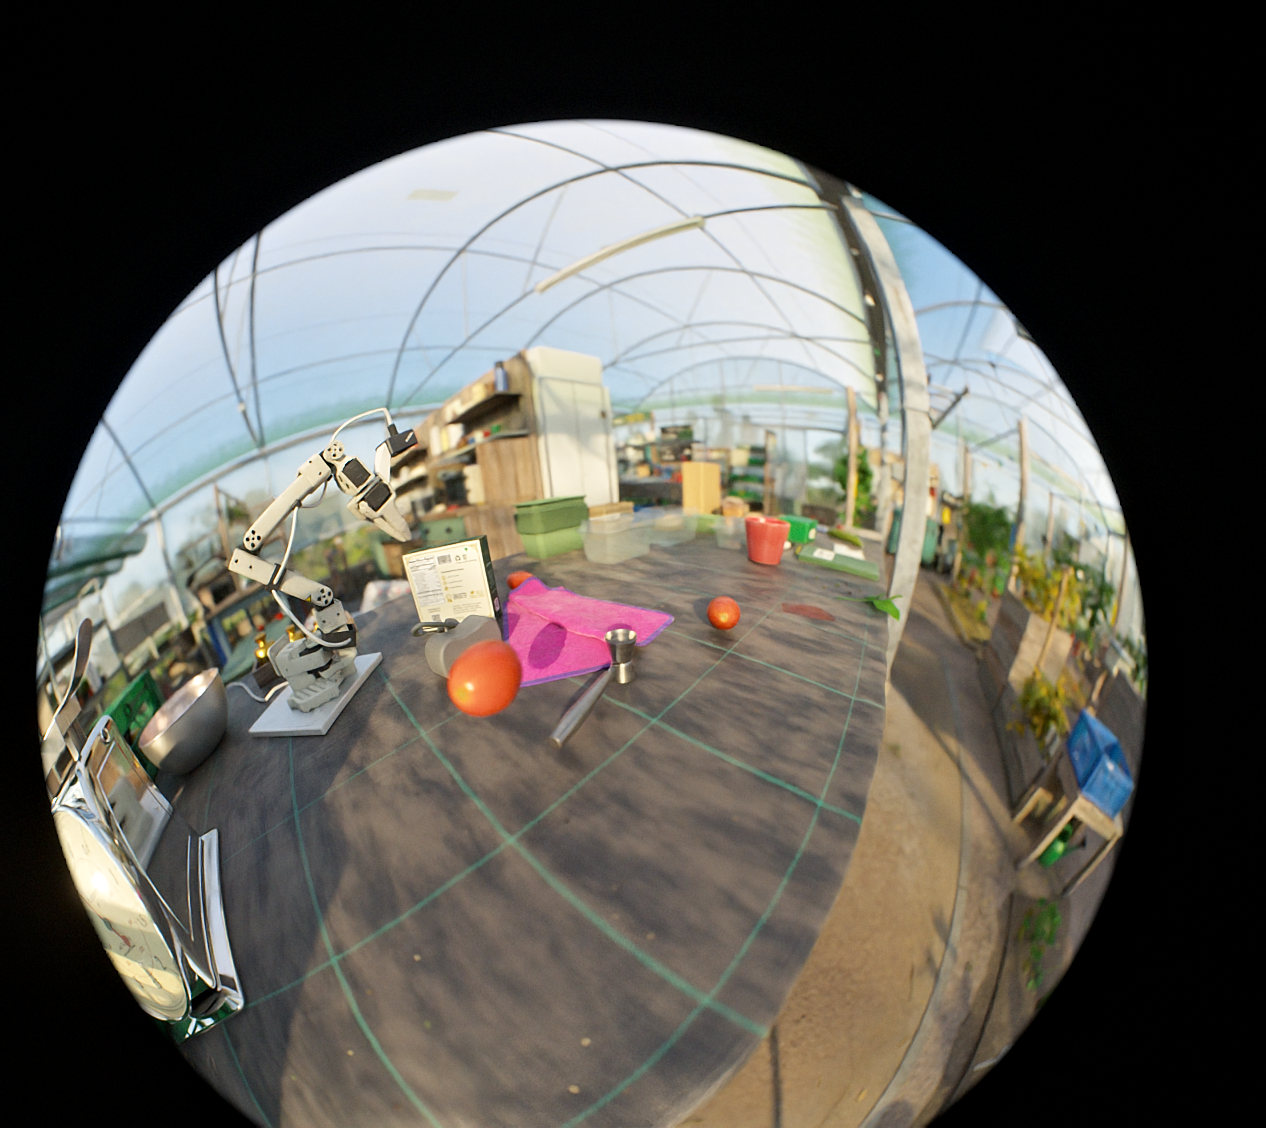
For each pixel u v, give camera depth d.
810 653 0.356
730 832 0.191
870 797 0.939
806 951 0.116
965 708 1.159
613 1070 0.083
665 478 3.734
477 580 0.463
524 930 0.151
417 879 0.175
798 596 0.509
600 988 0.122
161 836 0.086
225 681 1.057
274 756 0.273
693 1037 0.092
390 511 0.345
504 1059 0.087
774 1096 0.262
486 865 0.186
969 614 2.078
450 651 0.350
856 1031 0.330
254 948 0.100
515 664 0.214
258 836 0.184
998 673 1.034
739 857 0.175
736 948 0.130
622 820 0.210
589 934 0.148
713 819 0.201
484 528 1.945
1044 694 0.561
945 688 1.334
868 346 1.423
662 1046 0.092
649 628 0.433
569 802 0.226
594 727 0.288
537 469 2.031
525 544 0.841
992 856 0.506
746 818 0.197
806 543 0.889
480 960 0.134
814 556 0.691
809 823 0.184
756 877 0.162
